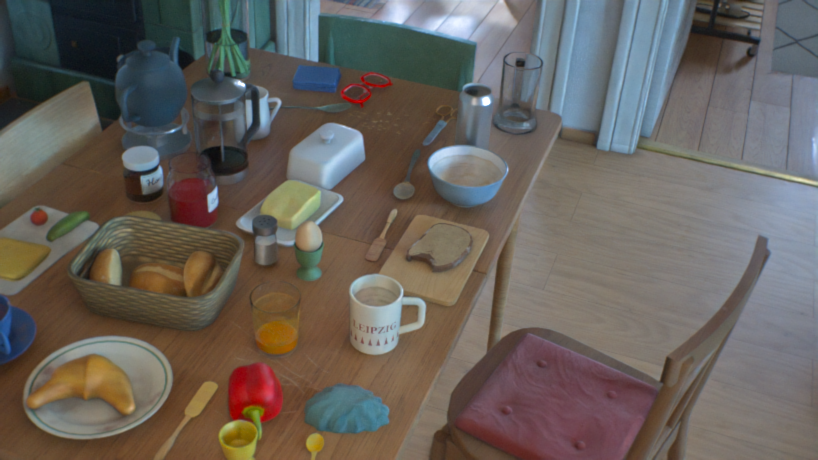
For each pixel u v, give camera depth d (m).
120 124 1.850
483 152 1.829
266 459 1.271
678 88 3.952
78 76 3.407
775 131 3.695
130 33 3.229
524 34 4.310
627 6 3.190
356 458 1.281
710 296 2.831
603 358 1.908
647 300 2.798
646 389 1.812
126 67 1.798
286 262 1.621
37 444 1.270
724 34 4.227
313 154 1.800
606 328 2.685
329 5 4.453
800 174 3.439
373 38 2.235
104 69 3.352
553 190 3.257
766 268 2.961
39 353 1.409
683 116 3.753
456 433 1.723
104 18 3.250
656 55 3.325
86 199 1.739
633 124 3.425
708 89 3.961
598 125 3.486
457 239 1.667
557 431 1.707
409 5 4.509
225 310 1.511
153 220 1.561
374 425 1.320
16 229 1.646
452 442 1.737
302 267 1.582
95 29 3.271
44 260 1.581
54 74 3.438
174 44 1.896
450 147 1.827
